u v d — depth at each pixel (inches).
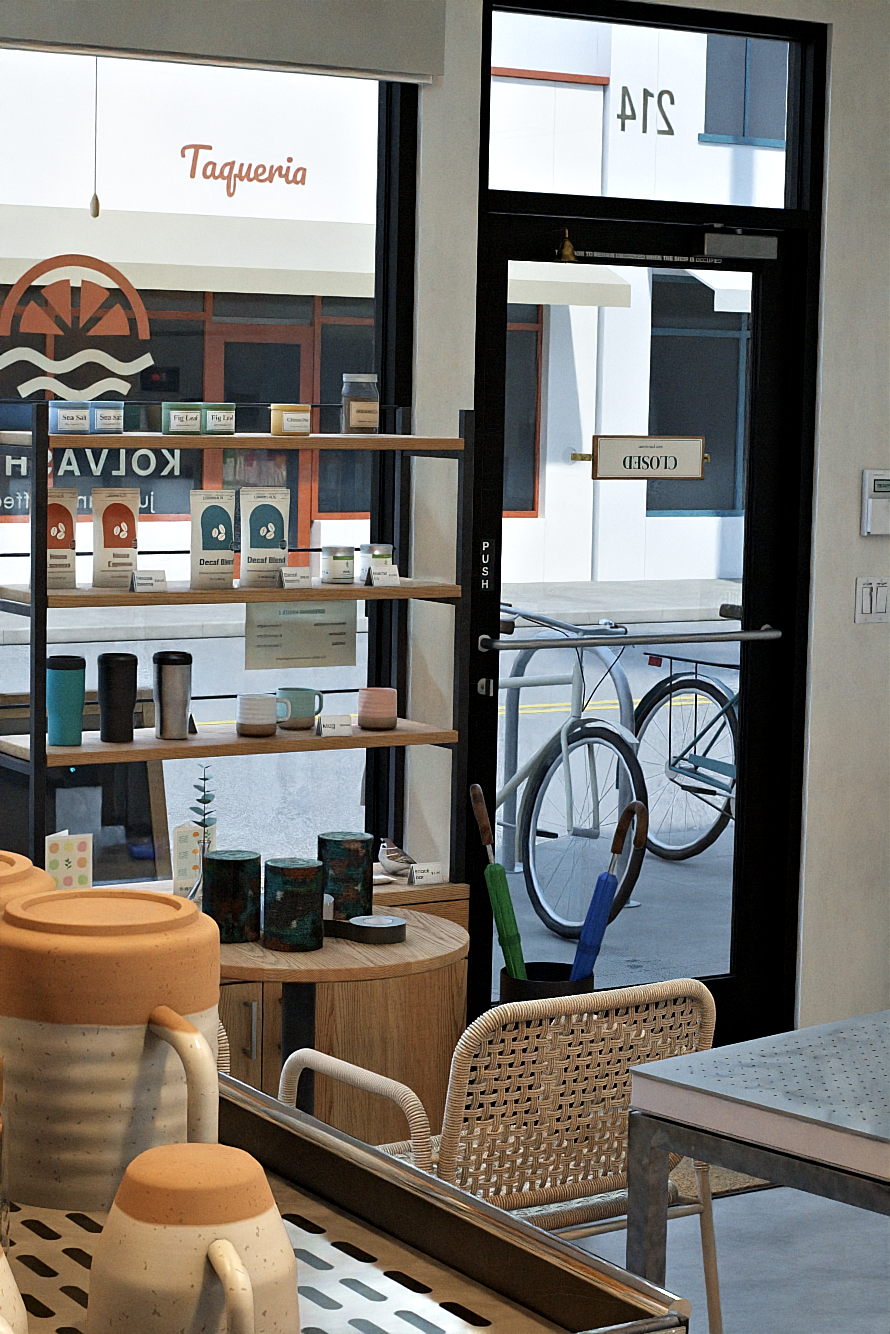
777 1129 140.36
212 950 37.62
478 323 243.40
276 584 221.82
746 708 266.71
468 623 229.69
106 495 218.84
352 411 226.50
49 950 36.49
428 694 243.50
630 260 253.93
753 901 268.99
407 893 228.08
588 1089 164.43
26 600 212.98
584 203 248.06
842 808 269.96
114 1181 36.79
